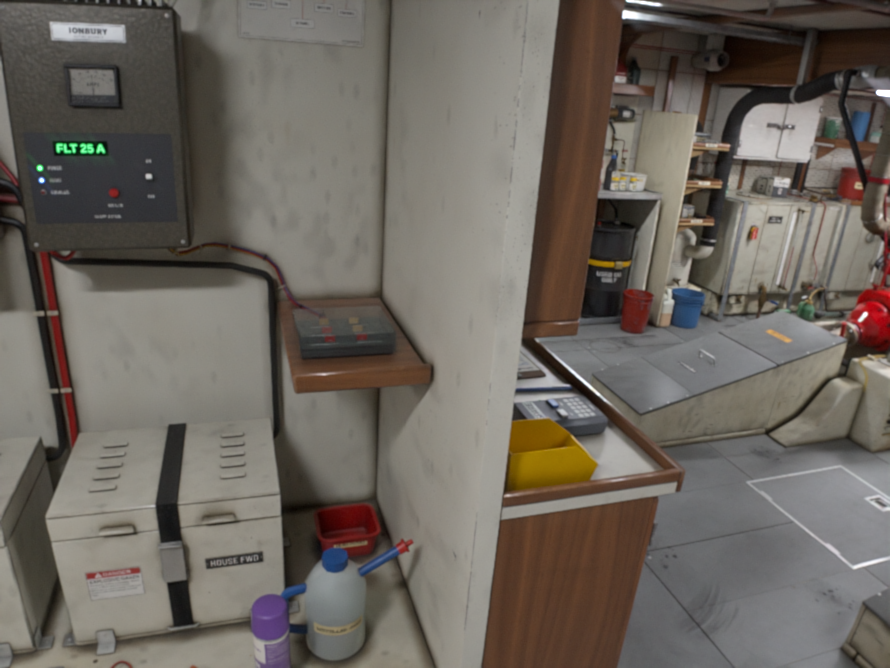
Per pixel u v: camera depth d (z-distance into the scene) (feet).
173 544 3.784
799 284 15.457
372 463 5.529
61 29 3.112
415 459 4.232
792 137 14.628
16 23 3.044
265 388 4.976
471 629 3.426
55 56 3.150
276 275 4.667
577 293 2.926
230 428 4.628
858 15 9.400
